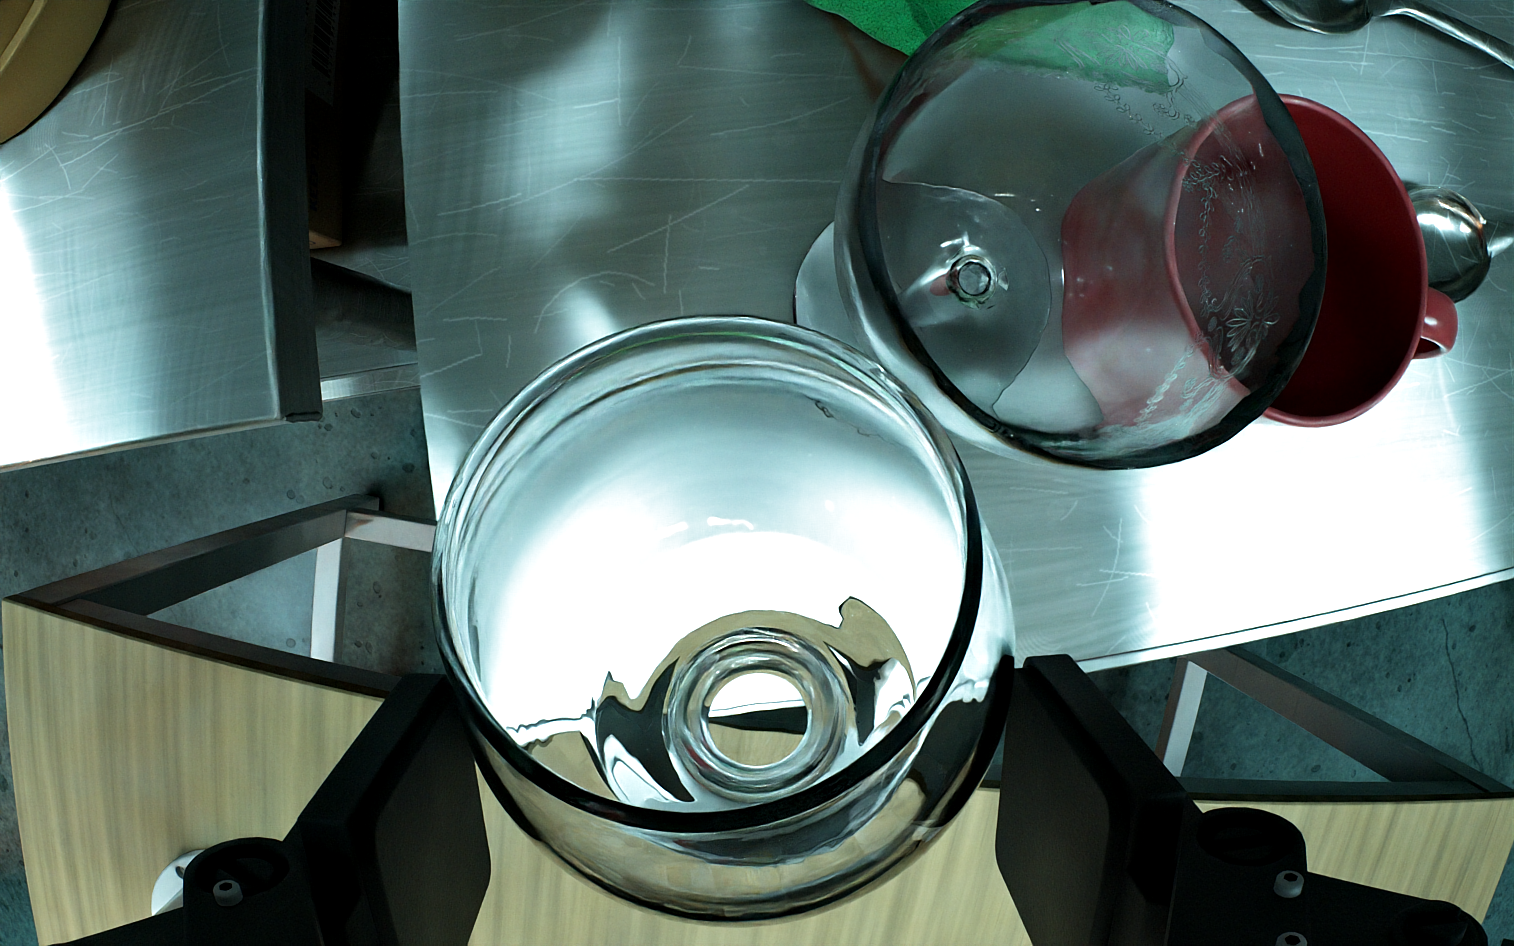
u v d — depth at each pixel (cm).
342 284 42.5
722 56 28.9
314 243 63.5
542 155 29.0
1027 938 51.0
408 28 28.5
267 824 49.3
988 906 50.7
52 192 28.4
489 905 49.9
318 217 60.9
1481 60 29.4
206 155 28.6
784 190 29.3
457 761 11.4
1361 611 31.0
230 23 28.2
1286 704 84.9
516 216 29.2
